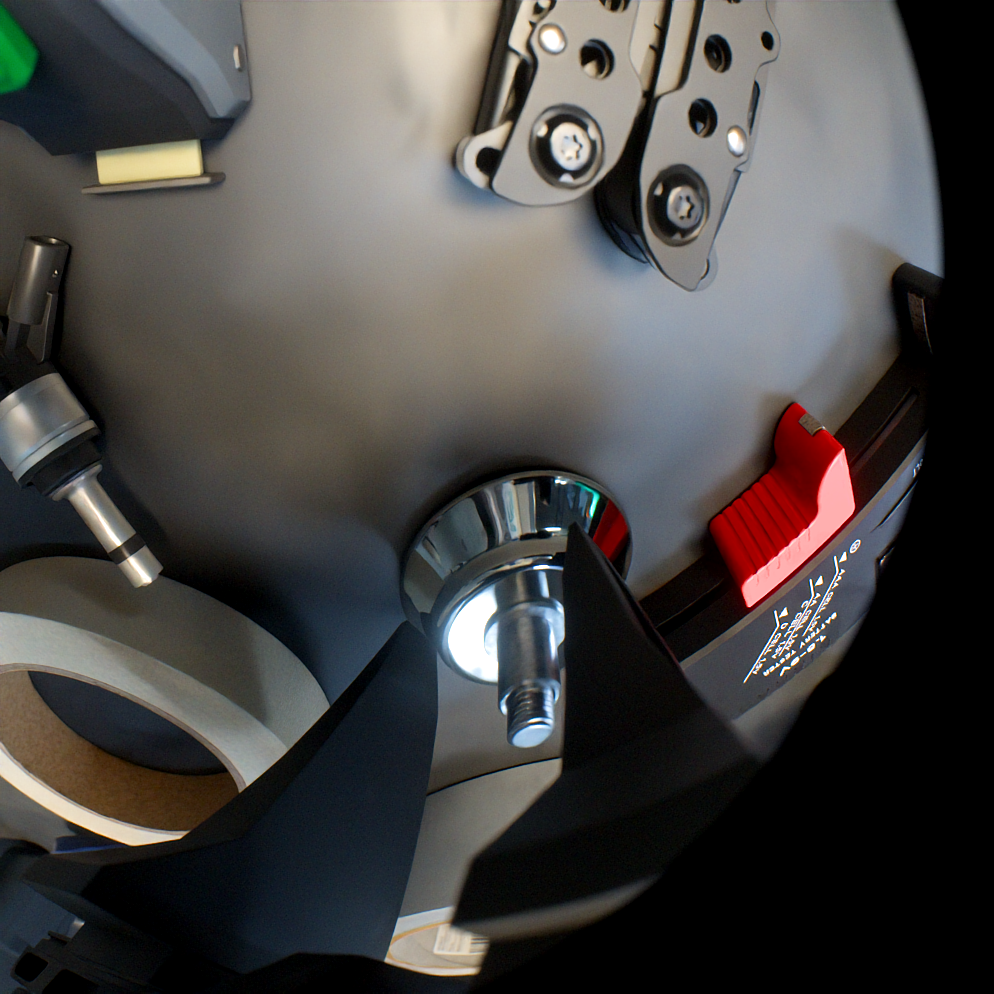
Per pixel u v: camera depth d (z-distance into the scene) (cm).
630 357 8.6
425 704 8.8
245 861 5.9
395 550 11.1
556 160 6.5
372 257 10.2
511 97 8.2
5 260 13.1
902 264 5.2
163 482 12.8
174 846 6.3
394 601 11.3
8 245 13.0
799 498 6.1
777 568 5.8
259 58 10.2
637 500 8.9
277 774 7.6
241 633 12.3
